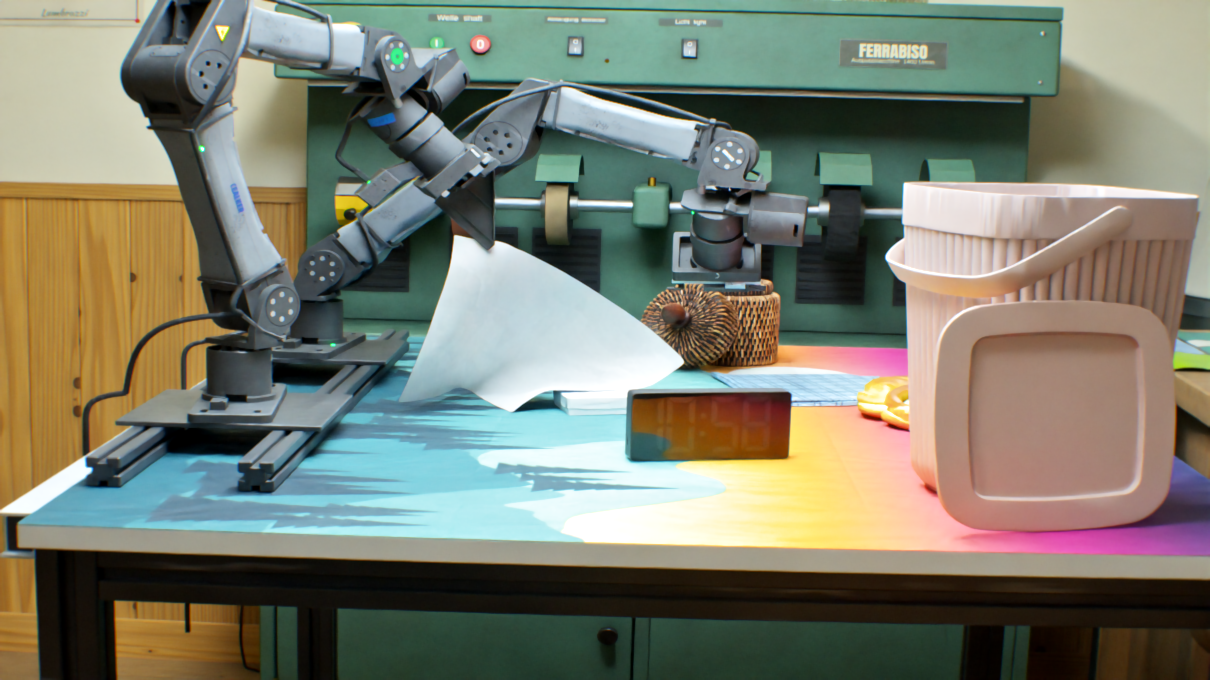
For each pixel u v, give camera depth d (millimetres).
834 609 1452
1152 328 1519
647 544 1437
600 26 3050
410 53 1898
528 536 1451
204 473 1657
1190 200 1524
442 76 1958
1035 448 1501
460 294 1987
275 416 1769
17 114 3549
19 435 3655
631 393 1750
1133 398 1522
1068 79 3433
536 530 1472
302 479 1642
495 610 1459
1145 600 1456
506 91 3344
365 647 3144
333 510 1524
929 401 1610
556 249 3384
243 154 3539
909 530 1498
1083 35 3418
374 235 2178
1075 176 3462
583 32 3053
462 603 1458
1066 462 1508
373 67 1871
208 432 1854
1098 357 1513
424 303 3416
